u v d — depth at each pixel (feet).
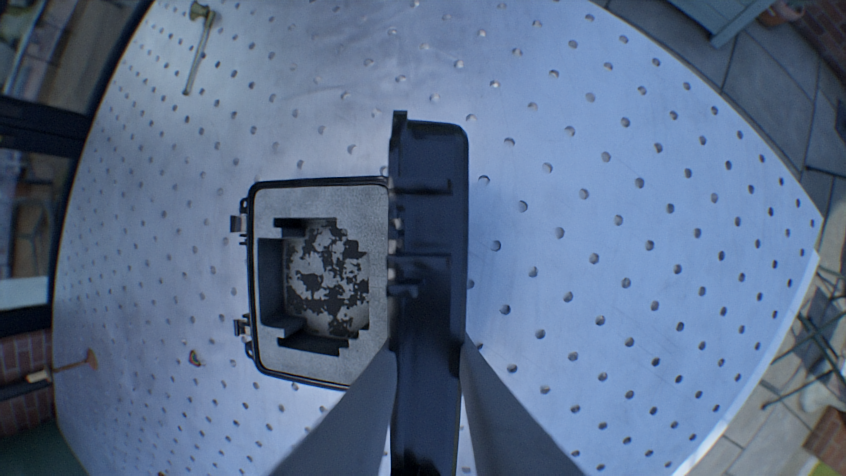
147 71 1.496
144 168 1.474
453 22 1.138
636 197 1.021
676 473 0.961
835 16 1.583
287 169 1.273
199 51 1.395
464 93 1.135
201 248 1.373
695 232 1.004
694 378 0.961
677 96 0.973
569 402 1.067
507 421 0.216
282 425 1.303
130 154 1.509
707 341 0.953
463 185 0.386
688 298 0.977
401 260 0.332
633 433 1.010
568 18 1.051
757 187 0.899
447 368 0.385
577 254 1.066
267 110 1.295
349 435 0.200
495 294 1.122
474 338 1.137
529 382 1.098
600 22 1.025
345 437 0.198
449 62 1.144
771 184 0.880
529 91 1.090
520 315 1.106
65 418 1.991
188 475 1.484
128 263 1.513
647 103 1.002
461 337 0.391
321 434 0.199
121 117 1.546
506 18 1.099
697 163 0.964
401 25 1.178
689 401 0.961
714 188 0.950
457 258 0.386
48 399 2.662
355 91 1.215
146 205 1.467
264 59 1.303
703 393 0.948
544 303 1.089
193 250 1.397
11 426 1.875
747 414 2.802
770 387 2.723
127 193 1.512
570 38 1.053
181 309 1.413
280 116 1.281
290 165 1.270
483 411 0.236
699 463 2.947
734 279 0.930
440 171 0.381
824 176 2.495
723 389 0.925
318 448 0.182
